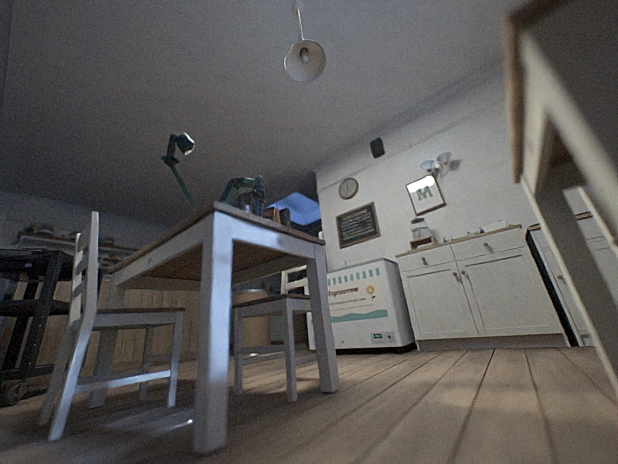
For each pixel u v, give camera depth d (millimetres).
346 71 2581
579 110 333
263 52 2328
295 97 2814
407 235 2900
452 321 2063
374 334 2240
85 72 2345
